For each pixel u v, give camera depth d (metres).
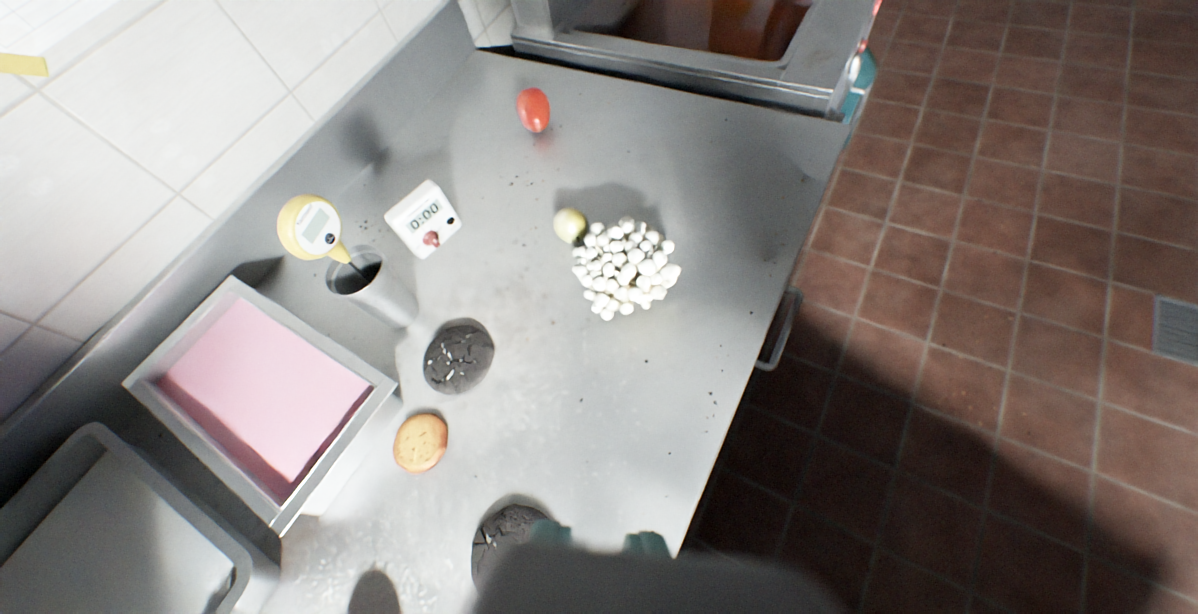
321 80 0.684
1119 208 1.465
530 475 0.488
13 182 0.460
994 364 1.303
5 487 0.521
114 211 0.534
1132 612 1.011
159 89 0.531
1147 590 1.024
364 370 0.512
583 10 0.902
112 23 0.480
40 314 0.511
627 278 0.495
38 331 0.514
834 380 1.354
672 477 0.464
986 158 1.637
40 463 0.541
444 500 0.490
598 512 0.459
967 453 1.208
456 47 0.854
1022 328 1.337
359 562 0.474
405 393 0.559
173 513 0.495
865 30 0.873
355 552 0.479
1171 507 1.086
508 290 0.608
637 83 0.768
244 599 0.438
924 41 1.973
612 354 0.539
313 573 0.476
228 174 0.622
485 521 0.473
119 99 0.505
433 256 0.658
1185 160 1.508
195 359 0.586
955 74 1.853
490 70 0.856
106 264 0.545
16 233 0.474
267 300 0.587
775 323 1.469
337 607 0.457
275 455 0.502
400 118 0.803
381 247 0.683
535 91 0.718
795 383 1.368
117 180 0.527
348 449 0.498
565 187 0.681
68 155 0.486
